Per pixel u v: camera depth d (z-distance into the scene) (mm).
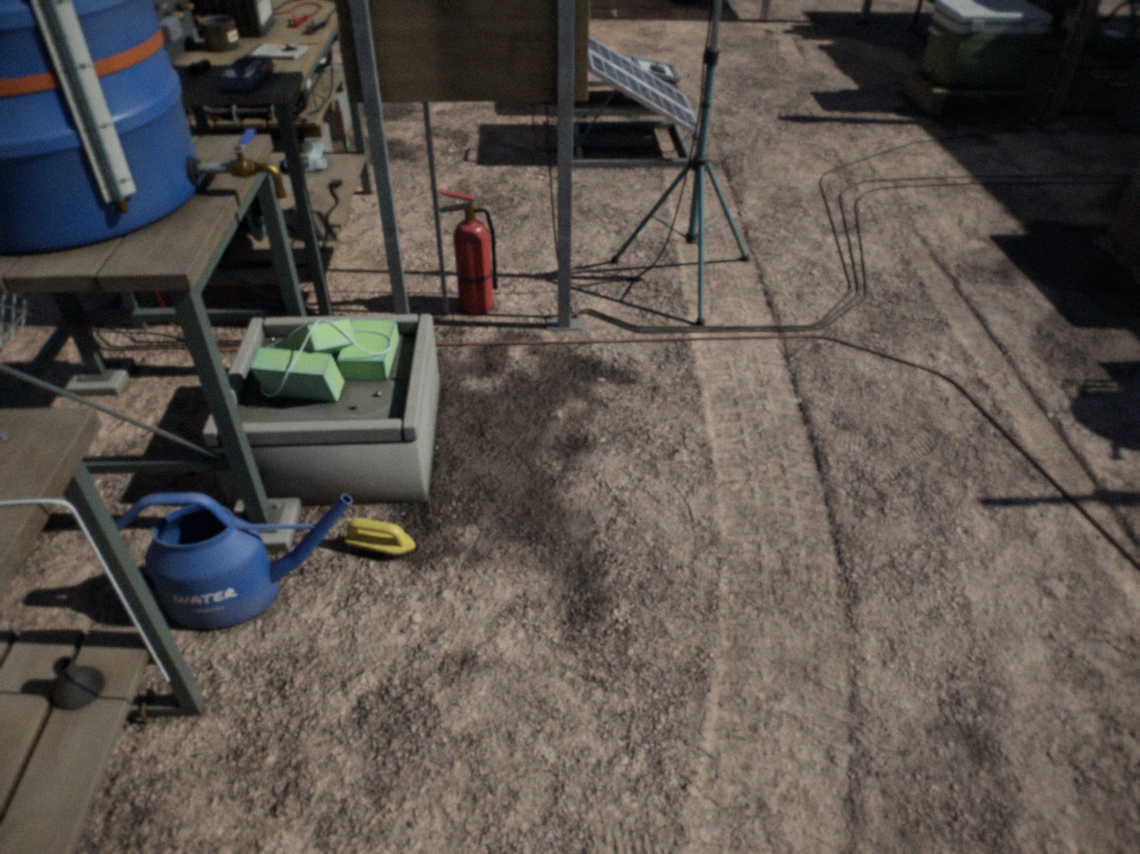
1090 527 1964
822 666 1662
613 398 2321
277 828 1402
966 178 3513
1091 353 2523
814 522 1966
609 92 4155
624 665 1658
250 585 1677
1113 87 4495
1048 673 1654
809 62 4727
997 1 3990
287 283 2167
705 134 2476
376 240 3014
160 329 2556
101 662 1396
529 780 1475
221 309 2227
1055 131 3941
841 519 1974
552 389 2348
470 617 1745
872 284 2820
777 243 3036
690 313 2663
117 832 1391
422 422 1945
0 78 1310
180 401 2286
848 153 3701
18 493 1036
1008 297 2769
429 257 2922
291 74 2238
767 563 1867
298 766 1488
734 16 5474
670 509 1994
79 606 1750
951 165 3618
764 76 4518
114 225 1531
